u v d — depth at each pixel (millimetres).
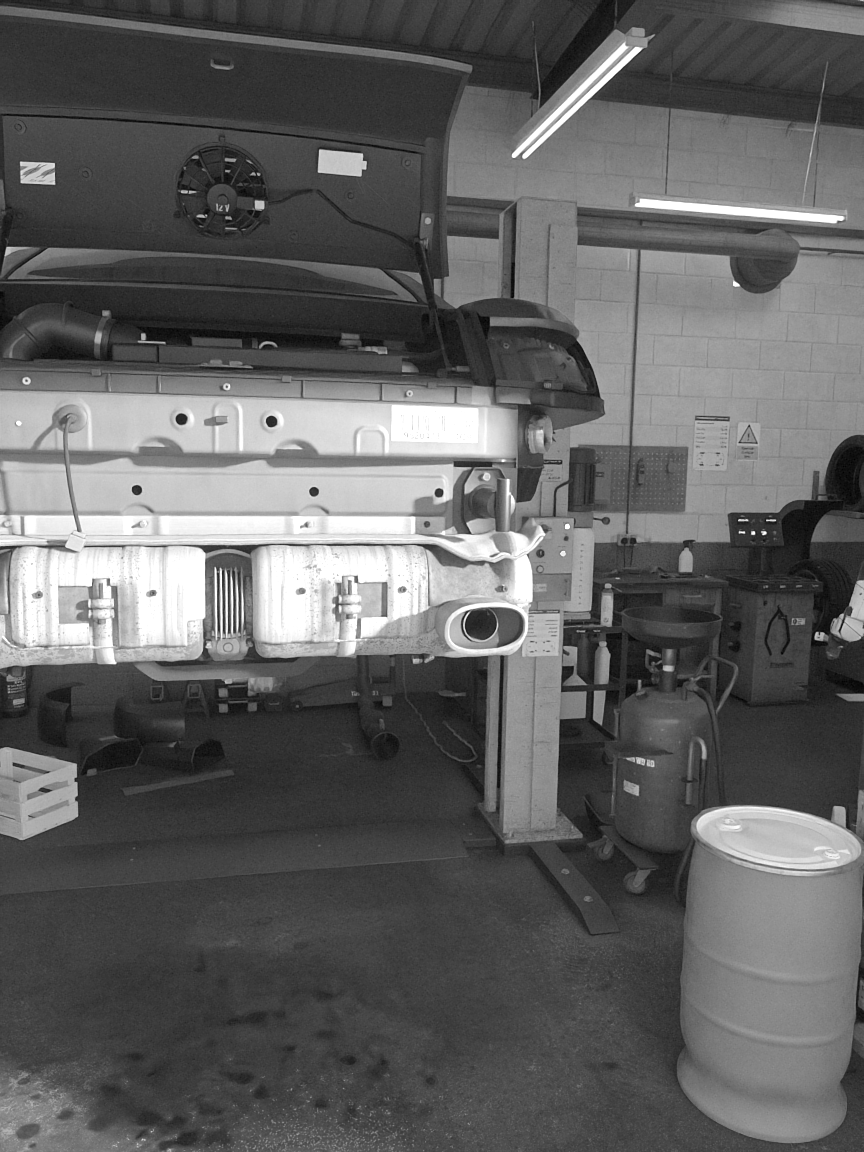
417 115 1954
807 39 6221
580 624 5542
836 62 6544
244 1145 2437
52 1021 2946
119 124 1893
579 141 6807
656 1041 2904
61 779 4449
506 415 1787
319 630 1635
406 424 1695
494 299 1898
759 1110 2506
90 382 1558
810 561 7025
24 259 2416
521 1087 2681
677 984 3220
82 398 1560
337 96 1889
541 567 4034
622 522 7268
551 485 4114
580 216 6881
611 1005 3089
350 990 3147
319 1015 3004
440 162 2043
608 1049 2860
